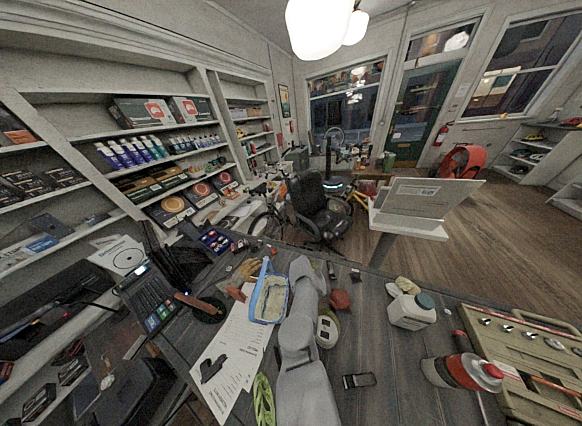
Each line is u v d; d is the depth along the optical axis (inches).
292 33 28.18
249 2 61.55
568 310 39.52
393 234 27.44
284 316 19.53
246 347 19.21
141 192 42.85
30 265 30.86
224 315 22.74
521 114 95.87
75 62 31.80
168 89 49.60
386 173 74.43
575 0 63.20
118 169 36.41
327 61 117.03
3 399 20.16
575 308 39.60
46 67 28.60
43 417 24.48
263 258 31.55
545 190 84.21
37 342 25.42
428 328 18.07
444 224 73.61
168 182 49.36
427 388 14.29
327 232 52.63
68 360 30.61
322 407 5.38
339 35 27.24
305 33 26.47
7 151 22.79
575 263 49.14
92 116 35.72
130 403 15.96
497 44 80.48
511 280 48.13
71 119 32.90
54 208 32.79
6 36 22.17
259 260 30.73
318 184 61.06
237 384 16.49
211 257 34.46
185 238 42.86
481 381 9.82
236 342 19.82
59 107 31.09
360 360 16.69
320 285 14.07
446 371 12.25
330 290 23.88
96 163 37.73
